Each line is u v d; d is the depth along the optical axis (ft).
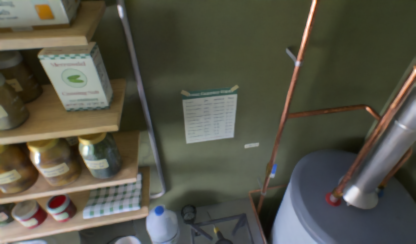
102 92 2.012
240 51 2.622
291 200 3.252
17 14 1.432
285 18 2.486
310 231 2.887
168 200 4.243
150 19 2.202
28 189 2.347
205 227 4.327
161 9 2.167
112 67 2.422
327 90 3.314
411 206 3.103
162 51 2.427
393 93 3.638
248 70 2.808
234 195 4.638
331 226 2.866
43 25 1.508
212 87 2.854
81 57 1.789
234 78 2.839
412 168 3.463
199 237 4.193
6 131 1.886
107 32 2.194
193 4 2.199
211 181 4.150
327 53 2.899
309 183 3.306
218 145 3.568
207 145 3.514
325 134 3.982
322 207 3.043
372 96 3.609
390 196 3.196
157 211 3.635
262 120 3.422
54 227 2.821
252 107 3.212
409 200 3.168
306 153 4.230
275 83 3.027
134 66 2.393
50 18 1.494
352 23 2.701
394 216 2.986
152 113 2.911
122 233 4.197
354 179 2.985
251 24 2.447
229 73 2.777
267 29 2.522
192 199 4.397
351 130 4.071
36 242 3.147
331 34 2.736
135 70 2.423
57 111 2.084
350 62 3.073
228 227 4.342
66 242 3.436
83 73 1.874
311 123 3.711
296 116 3.018
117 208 2.950
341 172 3.458
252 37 2.544
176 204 4.389
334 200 3.062
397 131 2.311
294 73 2.579
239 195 4.680
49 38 1.449
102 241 4.087
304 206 3.054
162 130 3.127
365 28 2.784
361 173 2.842
